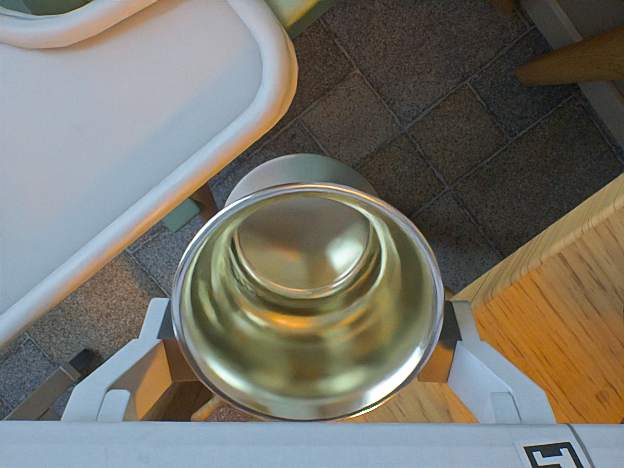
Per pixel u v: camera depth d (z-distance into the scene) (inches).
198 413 33.33
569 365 9.55
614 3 27.96
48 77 9.77
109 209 10.19
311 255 7.71
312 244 7.66
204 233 5.09
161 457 4.44
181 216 26.29
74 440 4.56
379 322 6.32
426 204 38.76
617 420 9.72
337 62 37.09
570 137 37.66
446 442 4.57
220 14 9.49
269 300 7.71
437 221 38.97
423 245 5.22
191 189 9.75
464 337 5.92
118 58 9.67
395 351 5.92
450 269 39.61
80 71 9.73
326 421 5.86
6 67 9.75
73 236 10.31
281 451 4.49
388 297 6.31
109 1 9.06
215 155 9.49
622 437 4.63
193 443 4.54
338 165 6.91
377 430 4.68
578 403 9.68
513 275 9.34
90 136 9.94
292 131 38.03
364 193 5.03
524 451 4.50
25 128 9.95
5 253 10.40
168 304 6.28
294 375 6.21
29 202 10.20
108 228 9.90
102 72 9.73
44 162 10.05
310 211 7.49
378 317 6.38
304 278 7.83
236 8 9.14
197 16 9.51
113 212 10.20
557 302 9.34
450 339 5.91
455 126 37.70
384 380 5.86
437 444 4.55
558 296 9.32
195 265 5.30
